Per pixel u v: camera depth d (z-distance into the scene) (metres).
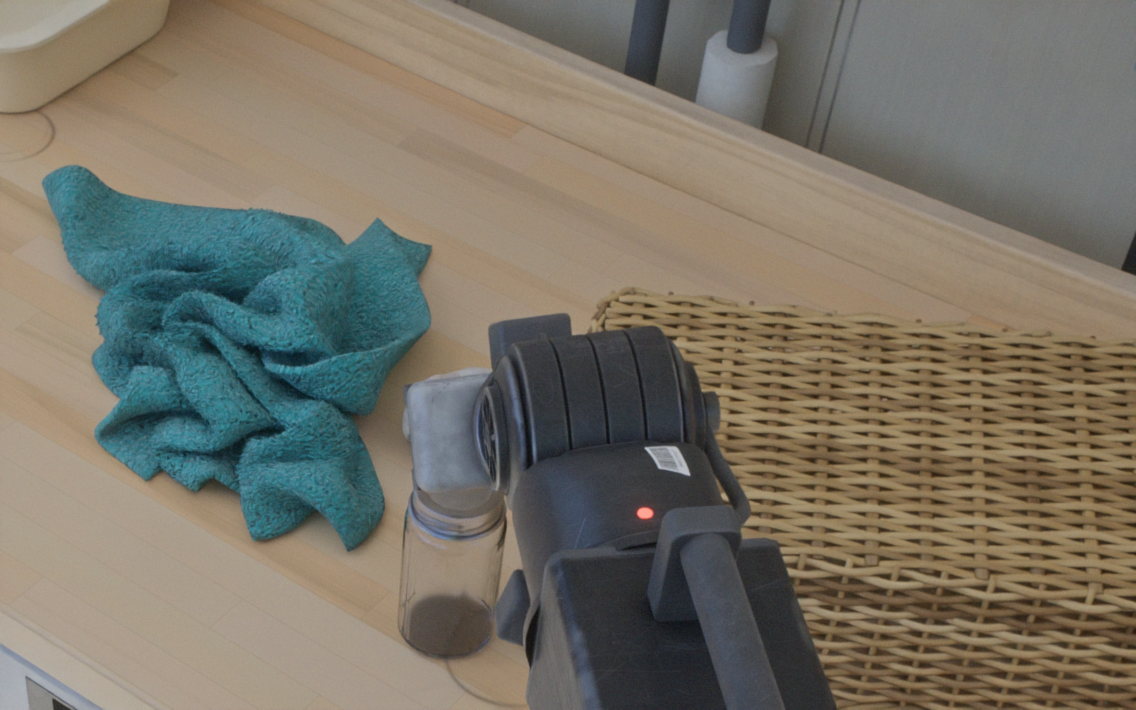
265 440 1.150
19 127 1.426
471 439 0.858
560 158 1.410
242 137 1.423
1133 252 1.243
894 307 1.303
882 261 1.321
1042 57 1.309
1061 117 1.324
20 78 1.403
